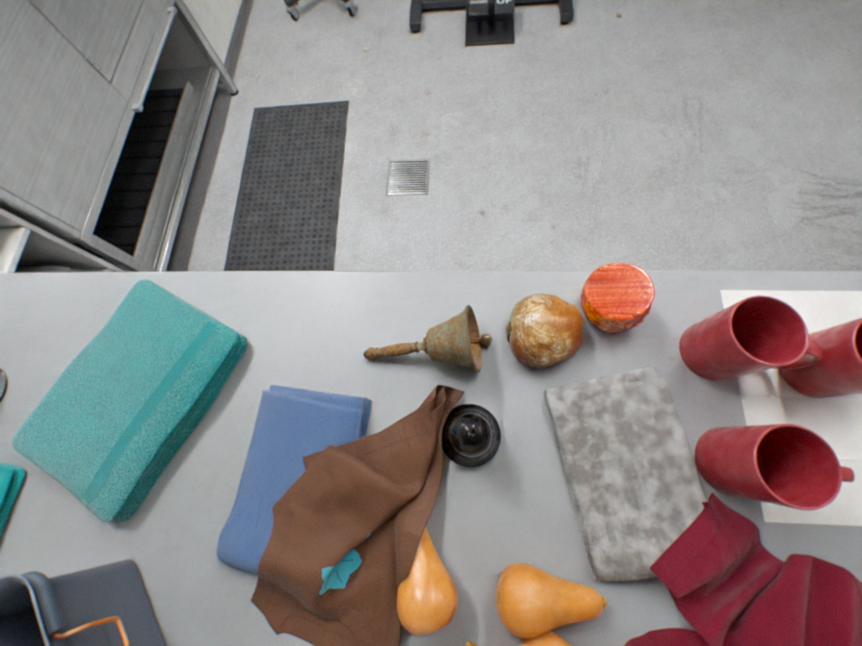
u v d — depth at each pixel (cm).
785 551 40.5
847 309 47.4
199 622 43.3
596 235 151.6
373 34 196.4
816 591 38.9
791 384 44.8
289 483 45.0
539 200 158.6
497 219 157.6
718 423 44.8
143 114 167.9
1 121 90.8
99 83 115.8
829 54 168.5
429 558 39.7
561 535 42.8
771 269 141.4
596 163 161.6
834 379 39.7
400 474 45.4
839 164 151.8
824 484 34.8
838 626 36.6
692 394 46.1
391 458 45.8
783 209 148.1
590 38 182.9
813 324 47.2
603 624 40.0
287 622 42.5
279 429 46.8
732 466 37.6
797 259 141.7
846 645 35.6
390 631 41.1
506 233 155.3
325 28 200.9
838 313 47.3
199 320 50.8
